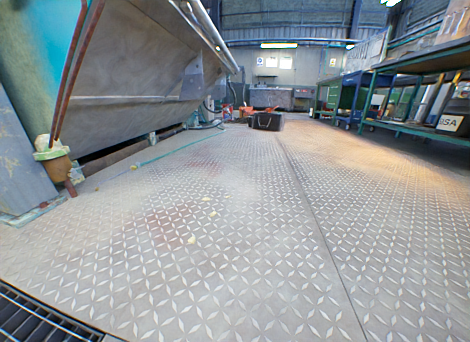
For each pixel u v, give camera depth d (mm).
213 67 1164
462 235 363
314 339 208
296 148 1195
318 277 302
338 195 589
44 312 235
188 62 848
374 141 1510
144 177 751
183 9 446
